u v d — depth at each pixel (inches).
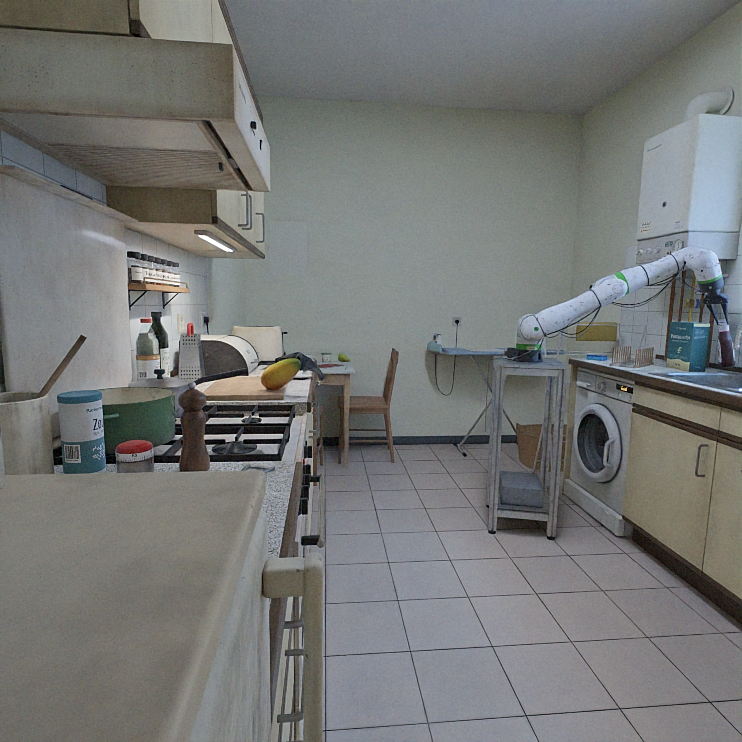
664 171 104.16
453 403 168.31
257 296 156.49
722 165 96.54
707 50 107.64
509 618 75.58
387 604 78.58
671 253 96.55
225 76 34.77
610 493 106.73
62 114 34.71
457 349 157.35
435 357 164.27
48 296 41.27
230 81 34.85
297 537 41.00
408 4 102.01
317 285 157.96
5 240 35.70
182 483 13.43
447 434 169.66
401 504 117.91
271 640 18.31
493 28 110.31
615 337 134.85
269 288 156.53
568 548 97.81
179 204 57.58
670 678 63.87
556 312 93.39
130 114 34.55
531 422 172.26
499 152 157.99
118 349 55.31
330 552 94.67
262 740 13.38
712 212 97.69
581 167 160.40
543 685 62.32
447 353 151.97
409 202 157.27
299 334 159.57
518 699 60.06
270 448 47.82
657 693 61.35
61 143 41.24
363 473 138.98
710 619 76.18
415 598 80.31
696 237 98.16
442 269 161.41
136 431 40.44
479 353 151.51
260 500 13.45
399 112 153.09
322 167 153.02
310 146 151.79
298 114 150.12
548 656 67.50
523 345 102.02
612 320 142.94
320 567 13.36
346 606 77.88
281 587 13.27
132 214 57.20
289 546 25.46
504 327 166.38
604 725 56.52
